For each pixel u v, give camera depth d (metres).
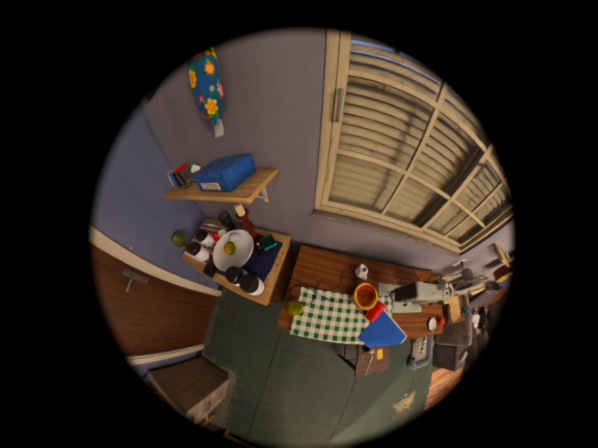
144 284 0.302
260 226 0.731
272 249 0.644
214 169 0.237
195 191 0.315
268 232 0.717
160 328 0.339
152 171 0.263
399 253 0.569
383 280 0.571
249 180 0.312
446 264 0.474
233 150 0.313
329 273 0.612
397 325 0.410
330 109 0.180
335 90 0.140
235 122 0.220
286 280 0.951
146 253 0.329
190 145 0.276
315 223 0.571
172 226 0.518
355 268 0.623
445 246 0.387
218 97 0.112
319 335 0.430
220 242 0.611
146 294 0.304
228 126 0.229
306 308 0.509
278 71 0.093
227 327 0.948
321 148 0.288
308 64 0.075
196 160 0.350
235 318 1.024
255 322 1.024
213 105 0.123
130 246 0.217
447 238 0.368
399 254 0.577
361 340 0.392
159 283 0.426
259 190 0.292
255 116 0.207
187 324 0.628
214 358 0.687
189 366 0.393
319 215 0.499
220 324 0.954
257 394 0.503
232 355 0.760
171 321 0.464
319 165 0.340
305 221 0.578
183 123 0.178
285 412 0.376
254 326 0.997
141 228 0.284
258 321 1.033
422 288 0.309
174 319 0.499
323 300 0.531
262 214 0.617
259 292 0.469
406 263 0.635
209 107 0.123
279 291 0.772
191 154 0.318
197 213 0.730
